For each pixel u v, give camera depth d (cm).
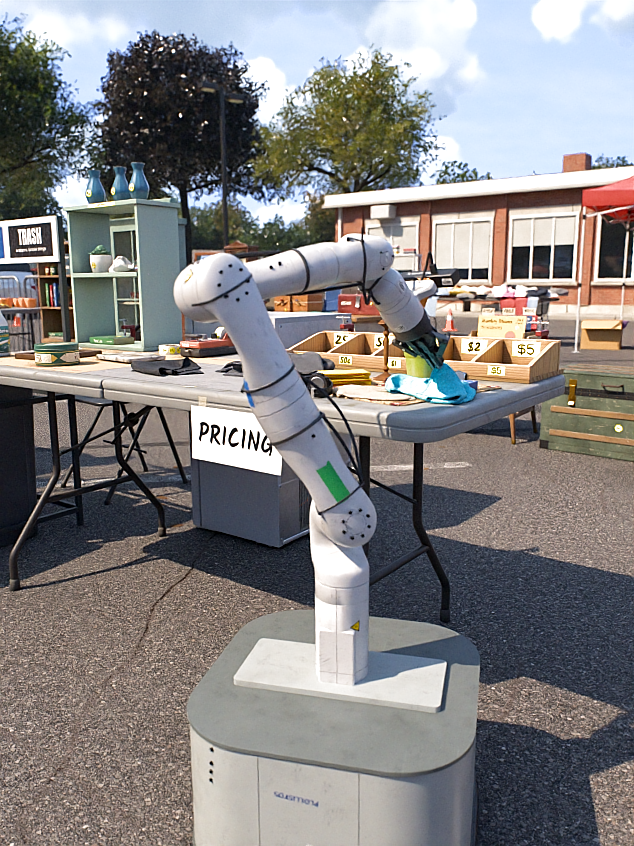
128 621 209.5
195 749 111.9
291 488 265.4
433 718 111.8
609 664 184.3
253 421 147.9
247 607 218.2
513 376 166.4
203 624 207.4
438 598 223.6
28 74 3369.9
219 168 4311.4
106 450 427.8
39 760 148.3
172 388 162.1
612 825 129.6
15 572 230.4
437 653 131.5
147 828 129.5
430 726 109.8
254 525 268.9
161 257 251.3
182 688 174.5
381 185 3892.0
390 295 126.6
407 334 133.8
